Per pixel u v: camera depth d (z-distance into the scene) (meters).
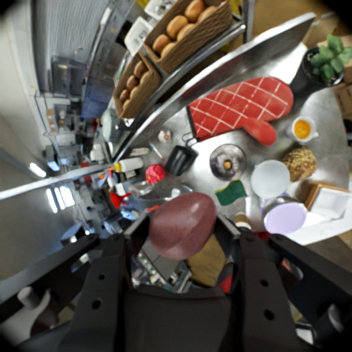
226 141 0.271
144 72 0.288
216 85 0.221
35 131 1.422
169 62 0.205
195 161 0.360
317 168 0.111
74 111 1.735
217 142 0.290
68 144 3.025
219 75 0.179
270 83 0.114
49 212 2.252
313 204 0.110
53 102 1.233
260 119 0.165
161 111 0.297
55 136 2.183
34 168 1.612
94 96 1.488
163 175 0.446
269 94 0.127
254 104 0.160
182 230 0.056
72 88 1.274
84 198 4.695
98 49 0.649
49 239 1.515
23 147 1.309
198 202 0.066
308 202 0.127
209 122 0.246
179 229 0.057
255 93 0.147
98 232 4.691
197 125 0.273
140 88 0.280
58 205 3.454
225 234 0.053
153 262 1.398
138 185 0.512
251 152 0.233
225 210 0.335
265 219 0.187
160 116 0.327
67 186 2.720
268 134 0.162
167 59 0.192
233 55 0.115
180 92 0.234
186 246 0.054
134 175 0.580
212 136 0.280
